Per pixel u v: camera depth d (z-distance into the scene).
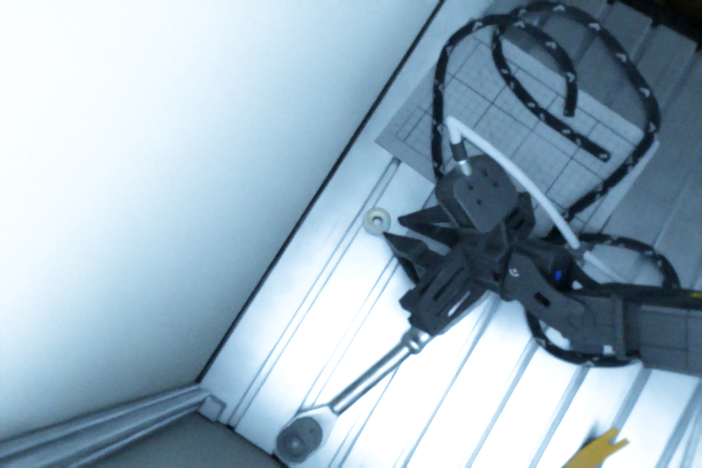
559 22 0.650
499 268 0.466
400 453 0.577
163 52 0.210
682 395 0.584
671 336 0.354
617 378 0.587
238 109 0.302
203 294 0.438
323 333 0.597
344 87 0.479
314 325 0.598
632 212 0.614
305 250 0.611
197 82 0.246
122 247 0.268
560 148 0.624
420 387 0.587
